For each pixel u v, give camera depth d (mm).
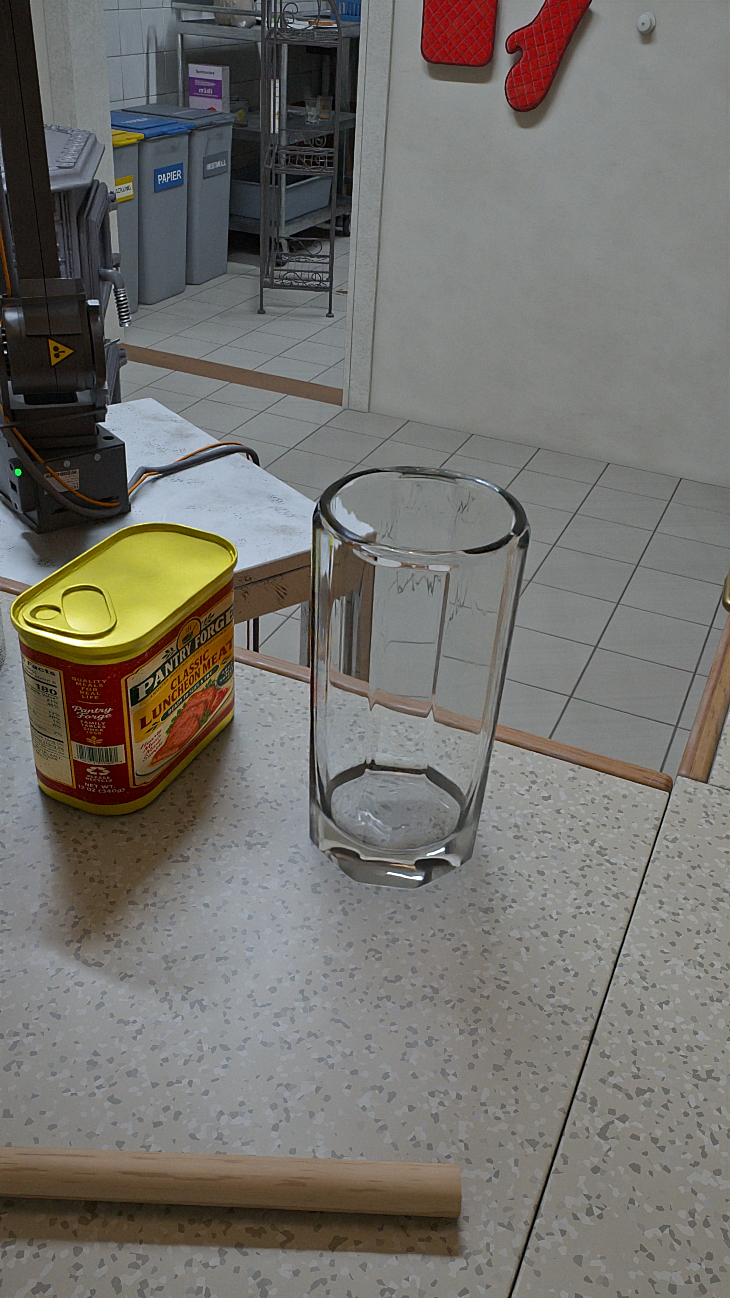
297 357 3773
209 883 419
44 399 989
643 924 414
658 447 3068
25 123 847
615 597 2491
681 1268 307
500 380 3161
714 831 460
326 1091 347
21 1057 351
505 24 2723
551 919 413
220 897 413
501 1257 306
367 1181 309
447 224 3012
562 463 3125
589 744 2023
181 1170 308
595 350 3011
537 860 440
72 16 3168
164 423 1185
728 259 2770
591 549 2685
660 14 2583
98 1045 356
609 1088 354
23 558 919
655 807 471
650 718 2104
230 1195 307
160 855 430
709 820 466
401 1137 335
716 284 2809
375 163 2996
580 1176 328
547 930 409
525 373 3121
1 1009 366
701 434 3003
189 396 3402
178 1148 328
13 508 986
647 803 473
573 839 451
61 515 959
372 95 2915
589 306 2962
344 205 5116
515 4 2694
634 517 2851
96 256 2010
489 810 463
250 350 3811
